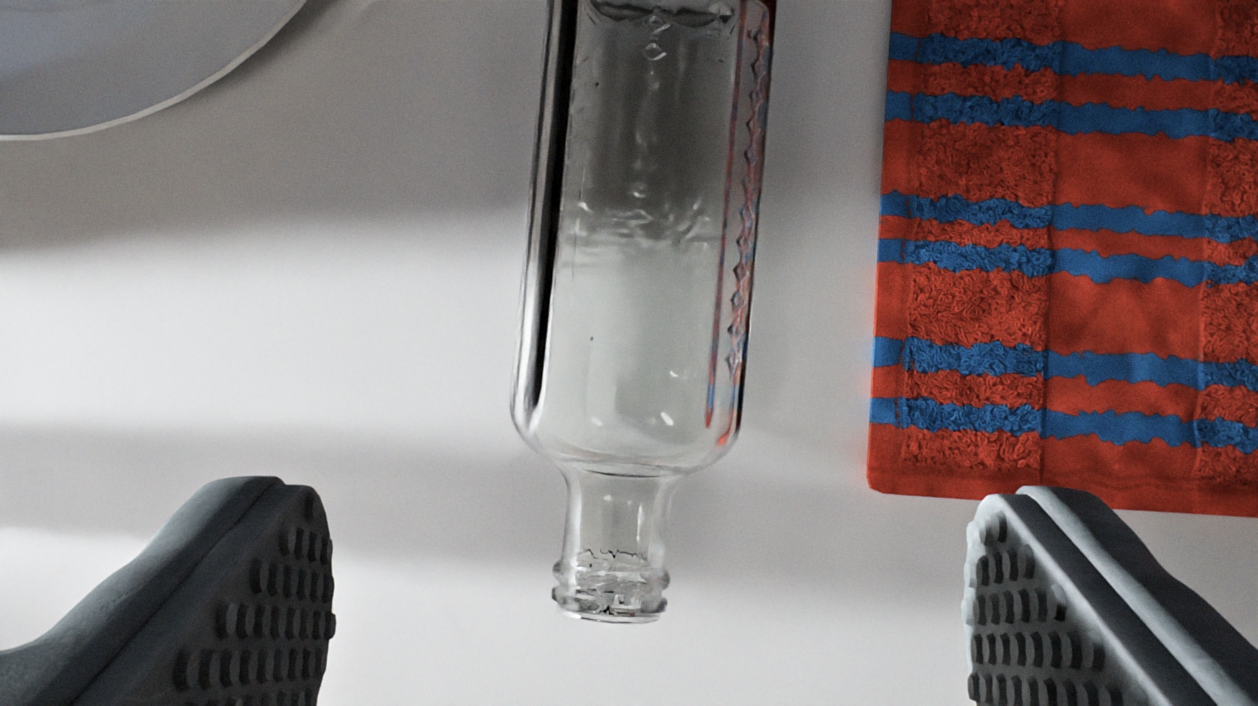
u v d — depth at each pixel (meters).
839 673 0.328
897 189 0.330
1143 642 0.088
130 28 0.334
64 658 0.083
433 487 0.335
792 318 0.333
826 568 0.329
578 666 0.331
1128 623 0.091
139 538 0.337
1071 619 0.097
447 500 0.334
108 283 0.341
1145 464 0.324
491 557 0.333
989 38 0.331
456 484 0.334
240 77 0.343
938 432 0.326
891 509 0.329
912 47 0.332
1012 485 0.325
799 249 0.334
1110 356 0.325
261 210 0.341
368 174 0.340
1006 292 0.327
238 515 0.111
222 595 0.097
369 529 0.335
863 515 0.330
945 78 0.331
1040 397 0.326
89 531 0.338
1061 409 0.325
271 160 0.341
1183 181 0.327
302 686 0.120
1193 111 0.328
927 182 0.330
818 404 0.332
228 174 0.342
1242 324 0.324
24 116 0.327
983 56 0.331
